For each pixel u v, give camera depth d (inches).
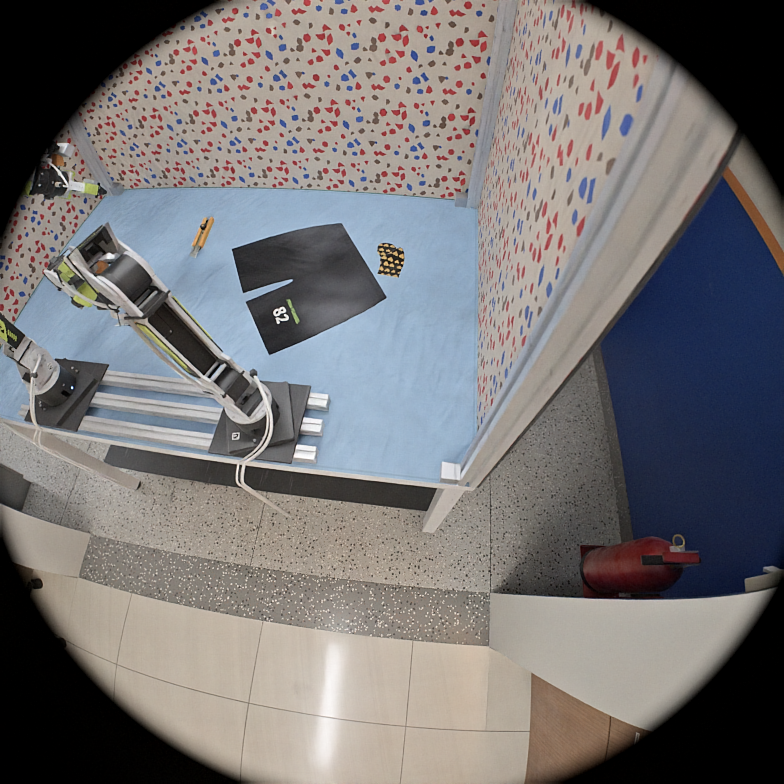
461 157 43.82
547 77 19.28
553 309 12.61
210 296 40.39
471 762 45.28
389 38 33.09
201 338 25.10
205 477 55.97
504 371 24.98
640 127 7.18
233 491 64.14
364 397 34.59
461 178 46.29
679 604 17.44
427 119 40.21
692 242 48.80
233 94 38.90
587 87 13.60
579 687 25.80
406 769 44.83
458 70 35.21
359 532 61.33
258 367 36.00
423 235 45.58
